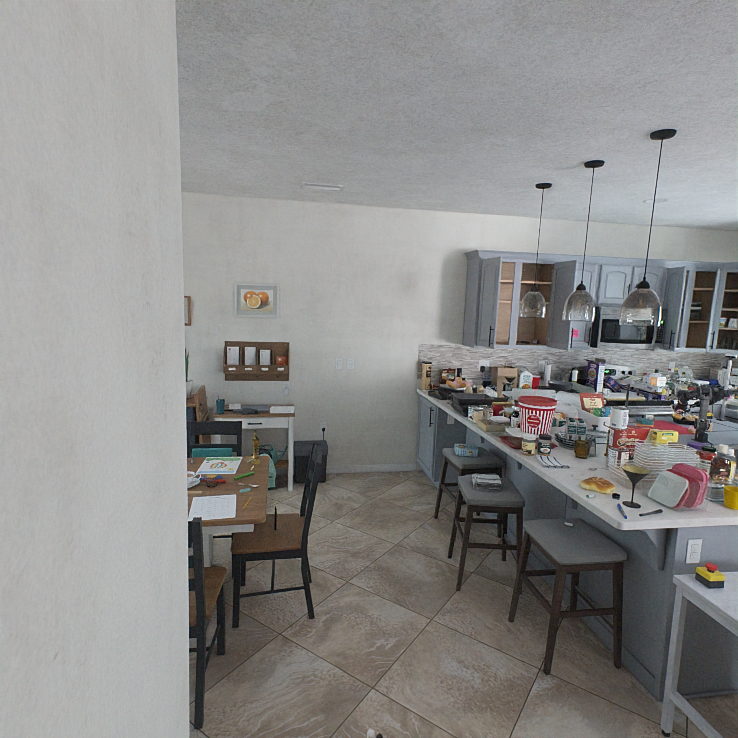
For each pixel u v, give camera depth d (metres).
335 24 1.658
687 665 2.305
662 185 3.631
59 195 0.419
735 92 2.089
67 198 0.434
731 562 2.264
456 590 3.077
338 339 4.872
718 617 1.855
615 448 2.742
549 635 2.413
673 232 5.389
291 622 2.729
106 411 0.533
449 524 3.995
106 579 0.542
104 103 0.525
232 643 2.553
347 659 2.467
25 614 0.371
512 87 2.082
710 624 2.294
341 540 3.665
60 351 0.421
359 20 1.629
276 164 3.396
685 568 2.221
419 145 2.873
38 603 0.390
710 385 5.356
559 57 1.827
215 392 4.724
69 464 0.441
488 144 2.816
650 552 2.294
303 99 2.279
